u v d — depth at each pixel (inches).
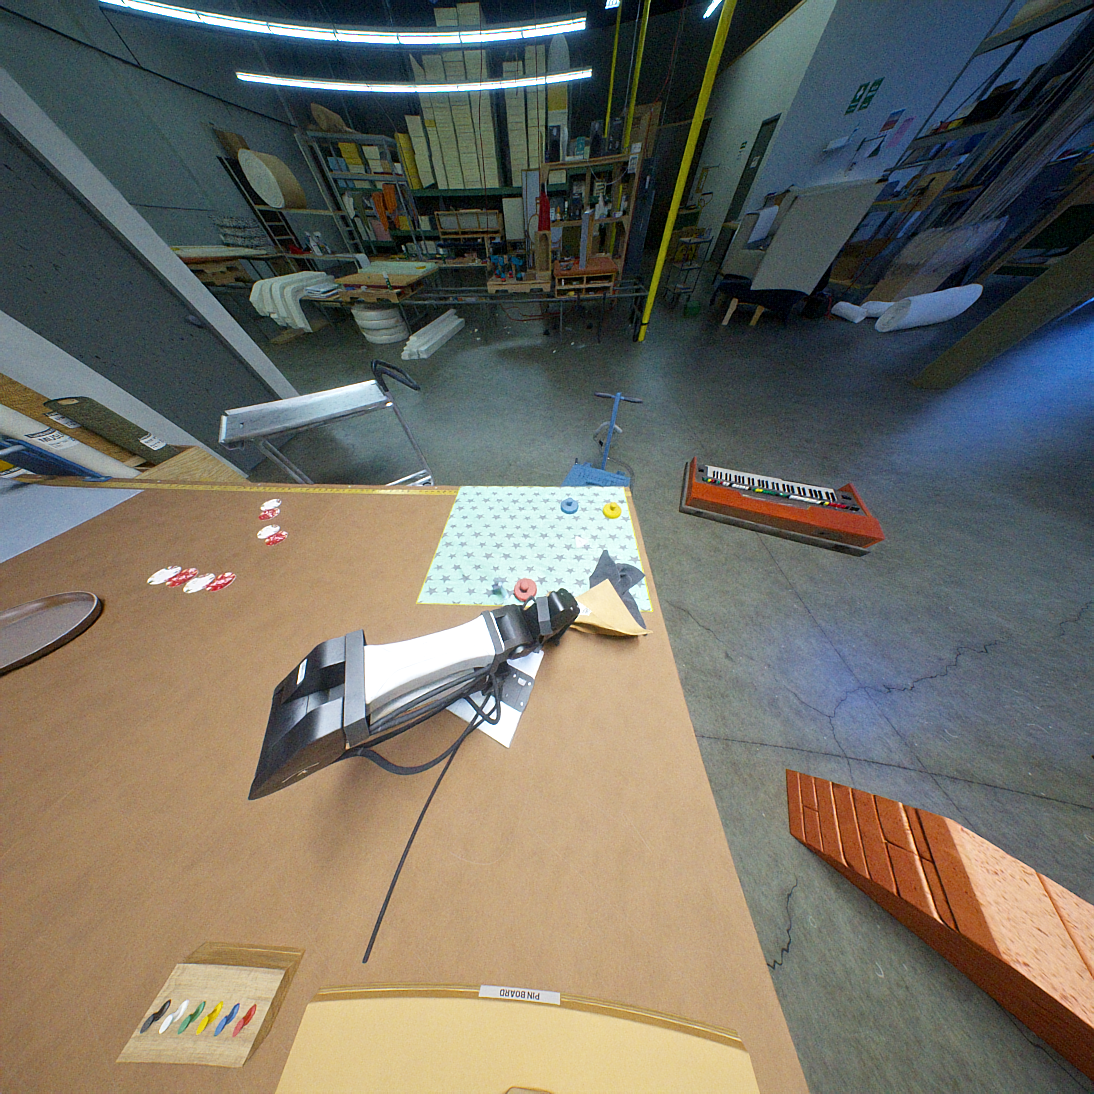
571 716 20.87
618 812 17.72
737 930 15.41
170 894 17.43
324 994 14.78
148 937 16.73
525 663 23.00
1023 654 55.15
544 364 163.76
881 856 31.83
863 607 60.52
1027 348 129.55
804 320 182.78
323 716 9.00
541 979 14.72
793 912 37.09
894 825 31.65
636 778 18.64
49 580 31.53
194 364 89.24
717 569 67.44
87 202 75.89
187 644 26.19
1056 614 59.65
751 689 51.05
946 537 71.38
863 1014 34.13
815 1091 32.06
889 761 45.44
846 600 61.55
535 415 123.37
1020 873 27.31
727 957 15.00
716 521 77.34
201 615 27.95
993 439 94.07
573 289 182.76
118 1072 14.94
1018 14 155.67
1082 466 84.42
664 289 272.33
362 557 31.63
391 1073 13.50
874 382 123.89
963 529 72.74
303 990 15.18
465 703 21.35
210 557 32.58
